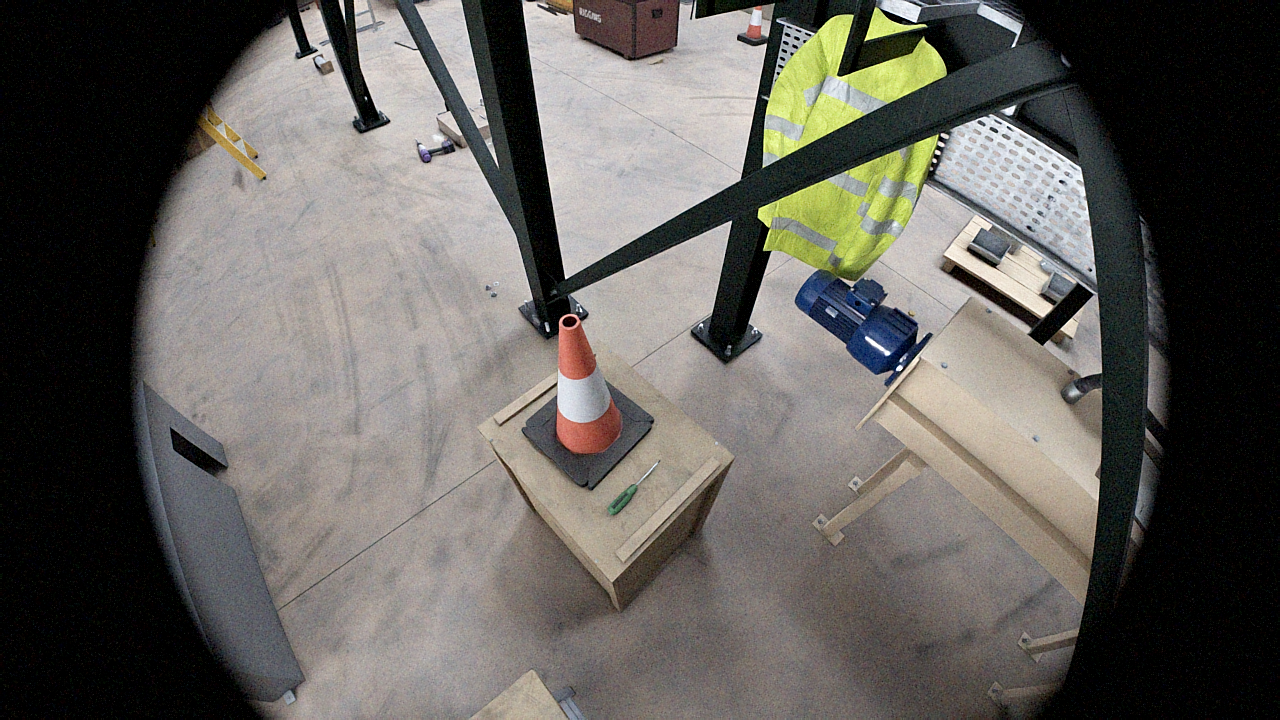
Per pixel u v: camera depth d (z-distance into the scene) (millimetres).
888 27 1020
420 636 1716
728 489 2111
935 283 2944
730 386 2434
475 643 1715
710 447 1358
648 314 2707
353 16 2619
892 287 2902
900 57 1016
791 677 1677
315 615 1725
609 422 1269
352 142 3811
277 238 3058
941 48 1059
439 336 2572
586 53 4943
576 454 1312
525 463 1313
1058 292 2791
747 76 4685
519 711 967
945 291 2905
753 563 1927
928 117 631
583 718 1437
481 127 3700
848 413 2359
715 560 1931
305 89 4574
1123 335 569
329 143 3816
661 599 1838
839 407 2378
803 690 1650
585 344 1017
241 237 3074
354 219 3171
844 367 2526
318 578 1811
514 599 1818
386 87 4472
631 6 4339
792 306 2776
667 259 2982
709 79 4596
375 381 2389
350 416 2264
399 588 1815
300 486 2039
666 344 2583
